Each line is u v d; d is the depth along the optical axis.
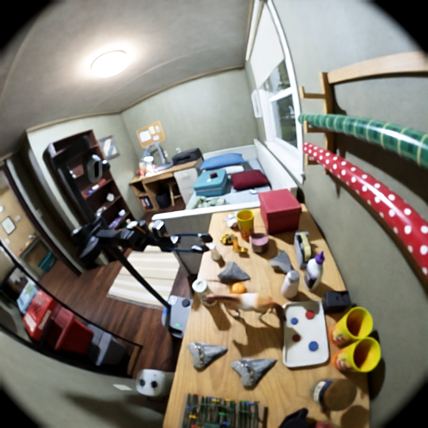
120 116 2.277
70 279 1.814
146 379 0.384
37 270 1.982
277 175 1.122
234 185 1.573
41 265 1.959
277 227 0.653
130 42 0.566
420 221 0.081
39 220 1.283
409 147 0.074
